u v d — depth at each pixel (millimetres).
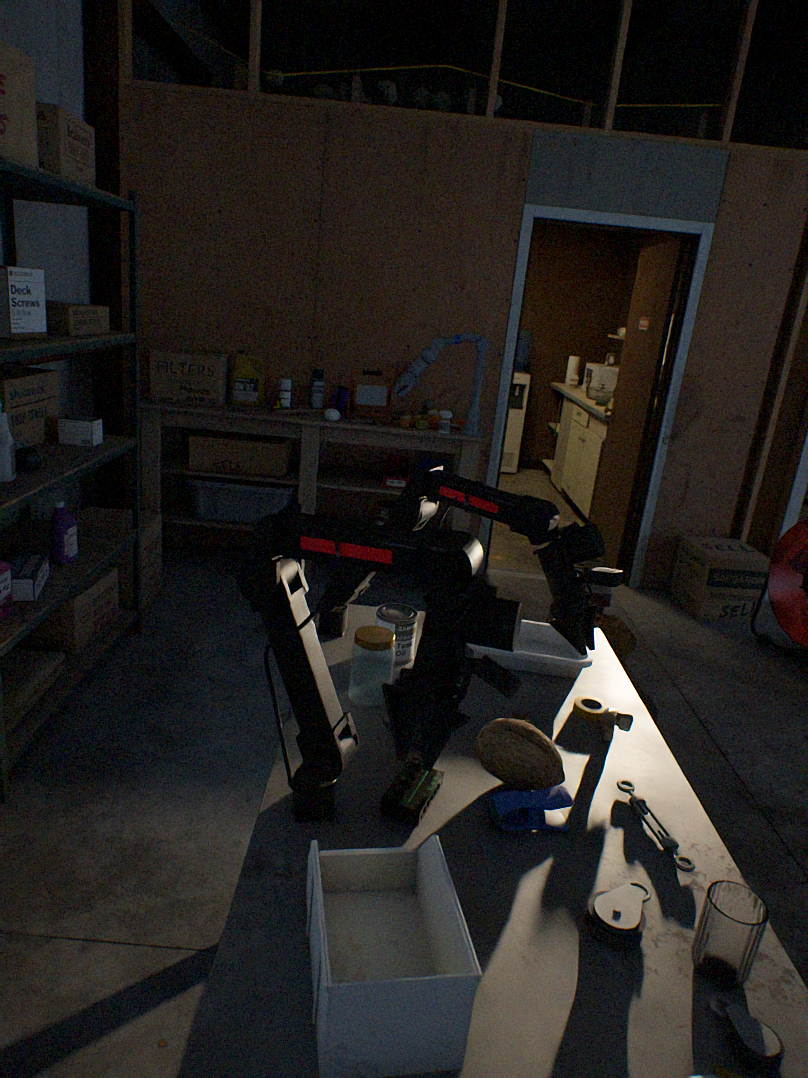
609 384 6441
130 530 3192
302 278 4076
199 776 2453
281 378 3992
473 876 983
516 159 3878
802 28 5953
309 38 6778
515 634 896
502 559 4870
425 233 3995
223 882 2031
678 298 4145
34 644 2886
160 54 4955
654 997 833
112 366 4405
